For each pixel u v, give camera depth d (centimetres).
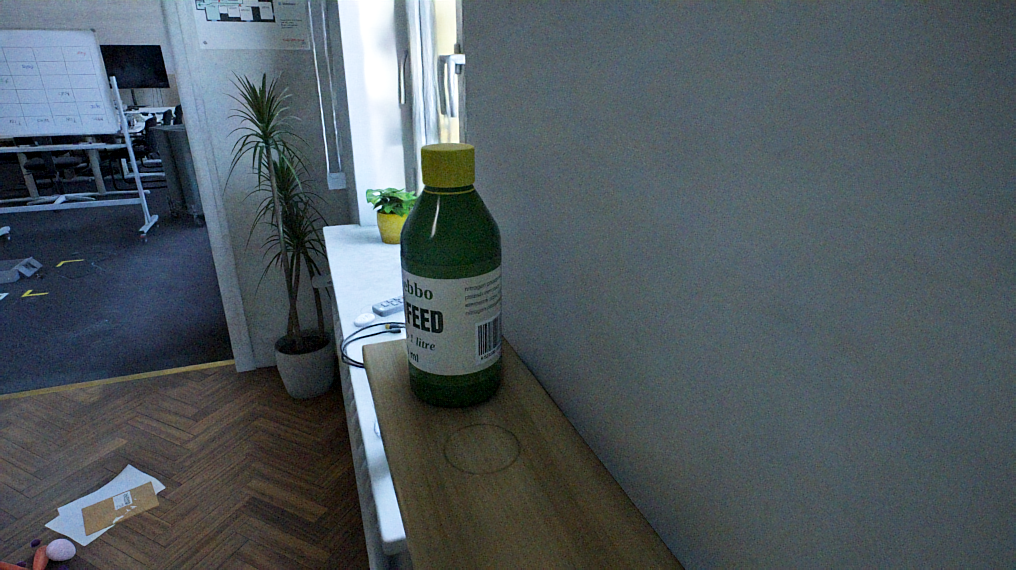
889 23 16.6
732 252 24.1
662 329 29.9
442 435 37.7
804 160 20.1
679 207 27.2
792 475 22.5
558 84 37.9
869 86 17.5
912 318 17.1
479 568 27.8
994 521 15.6
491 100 51.4
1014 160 14.1
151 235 486.6
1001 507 15.4
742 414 24.8
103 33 914.4
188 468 206.3
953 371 16.2
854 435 19.6
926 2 15.6
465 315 37.4
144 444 219.5
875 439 18.8
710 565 28.5
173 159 503.0
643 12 28.0
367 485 109.4
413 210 37.2
